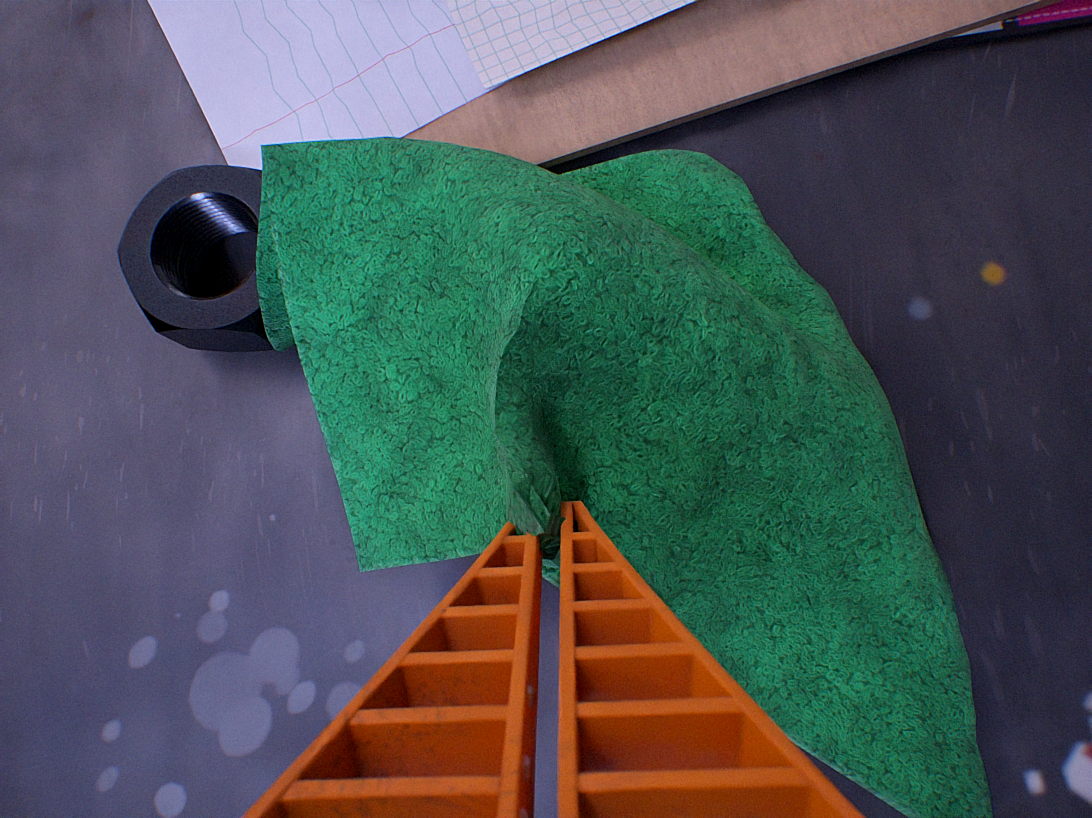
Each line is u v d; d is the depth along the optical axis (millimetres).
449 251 155
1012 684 189
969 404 201
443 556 163
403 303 162
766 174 215
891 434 173
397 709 91
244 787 193
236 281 216
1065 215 209
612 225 151
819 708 166
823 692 167
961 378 202
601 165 210
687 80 213
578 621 109
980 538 195
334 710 196
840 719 165
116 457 209
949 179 212
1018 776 186
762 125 217
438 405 163
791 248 211
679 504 161
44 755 197
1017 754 186
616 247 148
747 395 157
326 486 205
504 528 135
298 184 162
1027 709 188
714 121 218
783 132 216
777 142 216
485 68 212
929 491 198
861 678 168
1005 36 217
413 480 166
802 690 167
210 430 209
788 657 169
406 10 221
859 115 216
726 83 213
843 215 211
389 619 199
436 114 215
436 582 200
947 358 203
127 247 193
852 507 168
